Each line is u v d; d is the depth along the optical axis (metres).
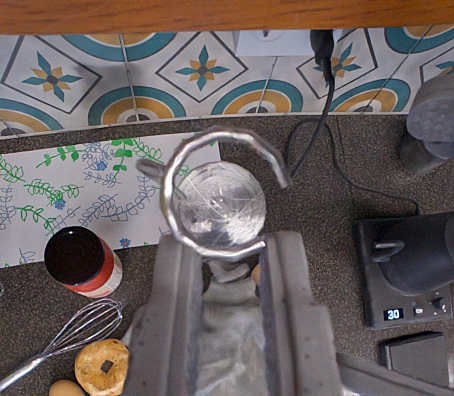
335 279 0.531
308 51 0.343
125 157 0.482
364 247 0.506
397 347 0.522
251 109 0.490
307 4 0.126
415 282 0.460
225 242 0.212
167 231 0.495
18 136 0.469
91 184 0.477
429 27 0.380
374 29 0.365
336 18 0.134
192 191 0.199
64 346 0.481
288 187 0.517
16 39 0.318
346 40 0.375
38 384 0.478
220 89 0.435
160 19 0.124
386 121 0.536
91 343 0.462
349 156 0.529
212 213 0.205
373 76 0.441
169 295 0.078
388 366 0.526
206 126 0.498
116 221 0.484
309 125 0.519
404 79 0.454
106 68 0.368
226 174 0.196
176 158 0.079
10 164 0.461
